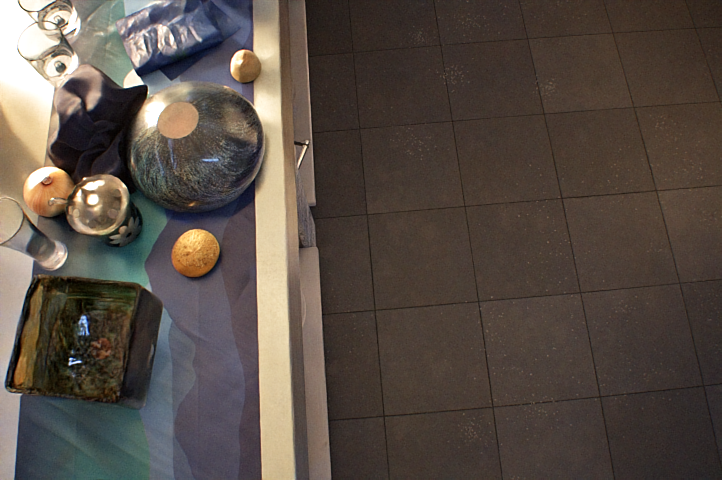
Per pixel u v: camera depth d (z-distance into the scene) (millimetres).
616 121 2066
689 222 1931
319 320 1700
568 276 1891
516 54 2175
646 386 1766
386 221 1982
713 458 1687
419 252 1941
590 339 1822
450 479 1709
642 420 1734
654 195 1968
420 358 1829
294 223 1172
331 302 1900
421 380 1807
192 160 968
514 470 1708
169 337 970
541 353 1815
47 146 1050
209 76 1134
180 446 912
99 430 925
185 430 920
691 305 1840
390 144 2076
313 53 2217
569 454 1714
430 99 2128
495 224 1961
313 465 1571
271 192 1048
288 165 1154
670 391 1757
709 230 1918
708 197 1957
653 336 1815
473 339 1840
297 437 960
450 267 1920
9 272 1022
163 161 969
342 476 1726
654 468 1688
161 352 963
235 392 936
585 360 1802
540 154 2037
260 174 1061
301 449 993
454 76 2155
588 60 2154
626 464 1696
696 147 2019
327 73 2184
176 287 998
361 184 2030
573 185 1993
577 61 2154
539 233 1943
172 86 1037
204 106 987
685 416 1731
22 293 1008
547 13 2231
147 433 921
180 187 979
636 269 1887
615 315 1842
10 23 1207
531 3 2250
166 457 908
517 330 1842
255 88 1121
